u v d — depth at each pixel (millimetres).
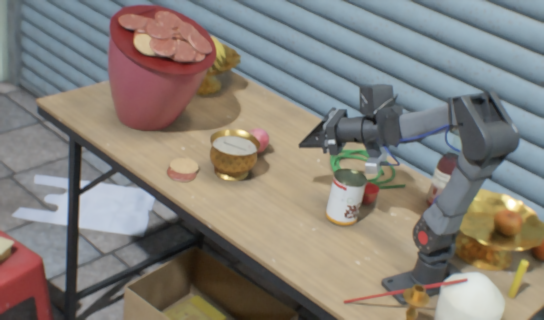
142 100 1899
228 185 1848
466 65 2083
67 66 3378
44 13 3371
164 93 1883
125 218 2909
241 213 1758
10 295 2118
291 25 2455
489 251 1736
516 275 1625
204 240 2876
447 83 2138
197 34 1951
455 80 2130
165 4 2824
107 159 1912
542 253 1765
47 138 3308
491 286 1467
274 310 2371
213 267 2484
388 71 2258
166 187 1799
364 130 1691
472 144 1410
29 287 2169
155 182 1809
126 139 1953
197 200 1774
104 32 3122
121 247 2772
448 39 2097
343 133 1710
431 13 2116
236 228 1706
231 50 2306
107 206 2942
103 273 2634
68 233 2208
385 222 1819
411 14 2150
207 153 1958
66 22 3275
